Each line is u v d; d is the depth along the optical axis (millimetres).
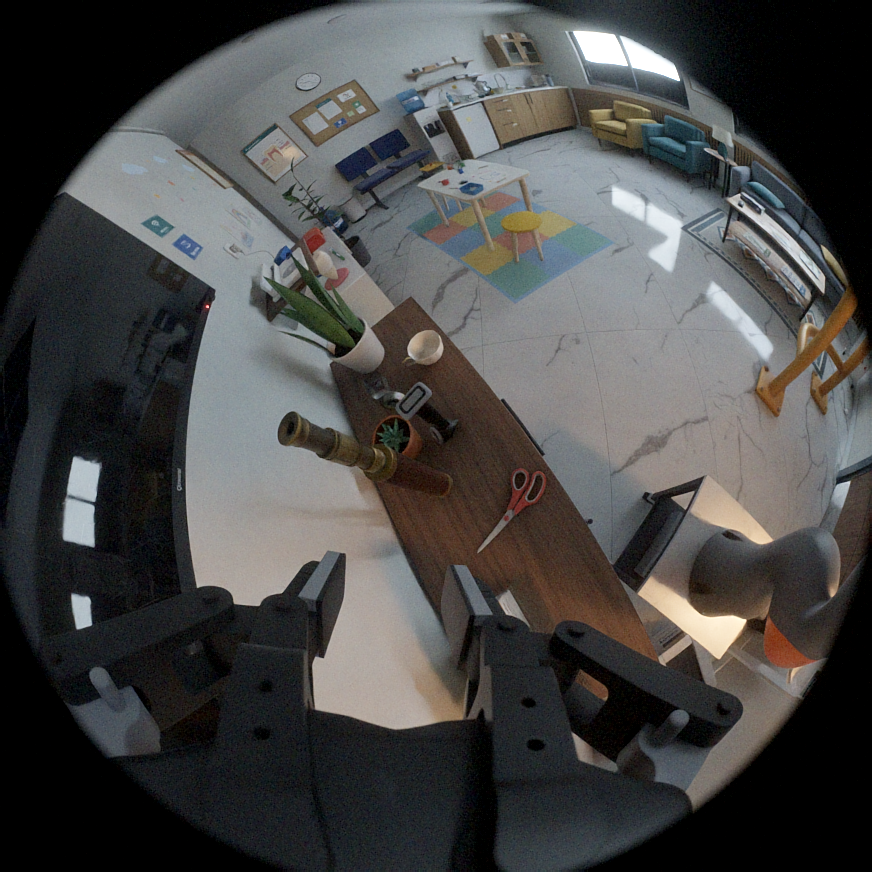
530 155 1965
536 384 1337
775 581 153
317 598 62
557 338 1346
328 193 2452
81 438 103
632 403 1103
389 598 481
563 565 483
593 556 462
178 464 211
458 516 602
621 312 1213
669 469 956
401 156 2281
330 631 72
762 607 187
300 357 786
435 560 596
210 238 589
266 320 706
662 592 466
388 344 829
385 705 285
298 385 680
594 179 1509
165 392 228
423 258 1977
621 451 1082
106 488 119
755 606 201
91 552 81
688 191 1029
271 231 1425
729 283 866
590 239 1388
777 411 634
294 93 941
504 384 1410
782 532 518
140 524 141
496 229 1749
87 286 106
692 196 1009
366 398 805
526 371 1376
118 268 164
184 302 312
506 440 601
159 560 142
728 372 860
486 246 1733
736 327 841
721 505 441
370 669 322
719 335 905
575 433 1197
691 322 1004
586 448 1158
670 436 984
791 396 582
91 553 81
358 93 1263
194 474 279
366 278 1215
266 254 1047
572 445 1190
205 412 347
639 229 1239
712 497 461
